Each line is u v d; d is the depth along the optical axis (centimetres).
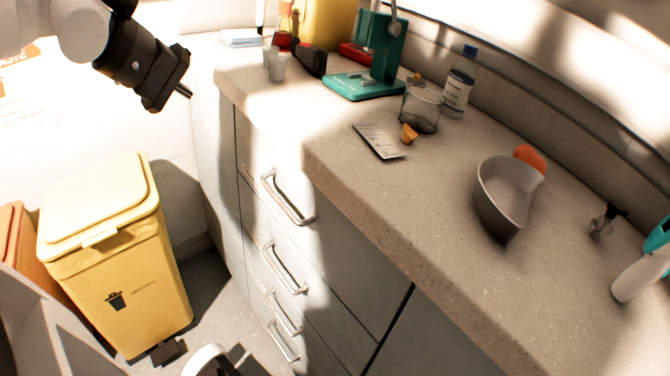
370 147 39.9
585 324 22.9
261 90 47.9
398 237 28.5
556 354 20.1
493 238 30.6
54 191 53.2
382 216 29.6
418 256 27.1
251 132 52.7
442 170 39.6
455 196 35.3
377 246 31.4
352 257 39.4
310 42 71.3
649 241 22.0
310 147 36.7
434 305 30.0
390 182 34.5
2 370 7.2
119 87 66.3
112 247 56.3
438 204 33.2
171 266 75.7
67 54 20.6
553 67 49.7
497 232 29.7
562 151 55.5
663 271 20.4
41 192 57.8
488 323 22.7
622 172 44.9
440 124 53.1
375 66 58.7
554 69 49.7
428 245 27.7
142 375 79.4
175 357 88.4
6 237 39.3
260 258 71.4
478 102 69.1
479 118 63.3
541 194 42.2
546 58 50.3
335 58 73.5
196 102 78.9
